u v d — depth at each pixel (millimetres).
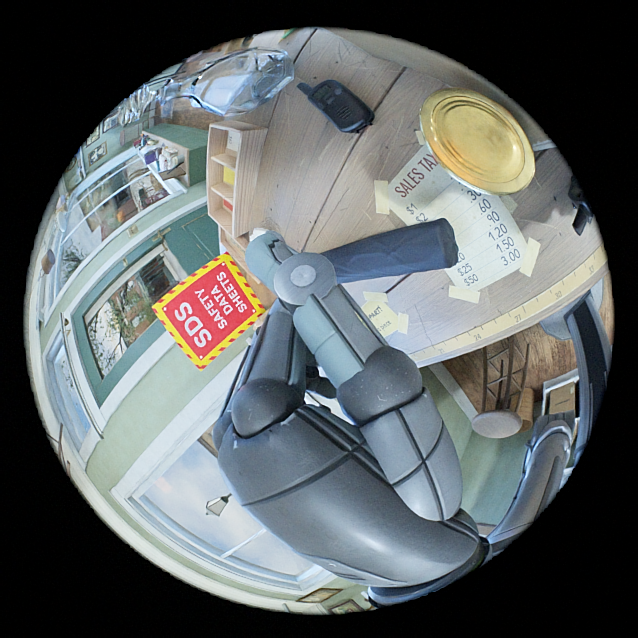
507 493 407
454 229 164
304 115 153
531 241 95
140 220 1011
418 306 272
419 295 259
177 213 1143
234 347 1006
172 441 664
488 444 1038
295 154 214
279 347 64
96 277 706
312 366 130
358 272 242
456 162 70
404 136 121
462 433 1311
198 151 1012
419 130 105
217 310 565
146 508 364
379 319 346
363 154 167
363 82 79
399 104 89
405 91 69
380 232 235
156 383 762
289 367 55
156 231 1046
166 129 1075
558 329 376
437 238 149
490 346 1025
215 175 305
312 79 93
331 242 302
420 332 300
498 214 112
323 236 303
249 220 385
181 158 962
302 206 284
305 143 192
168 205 1158
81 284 621
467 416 1403
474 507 574
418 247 168
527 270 116
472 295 195
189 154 965
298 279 60
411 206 182
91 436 350
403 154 140
